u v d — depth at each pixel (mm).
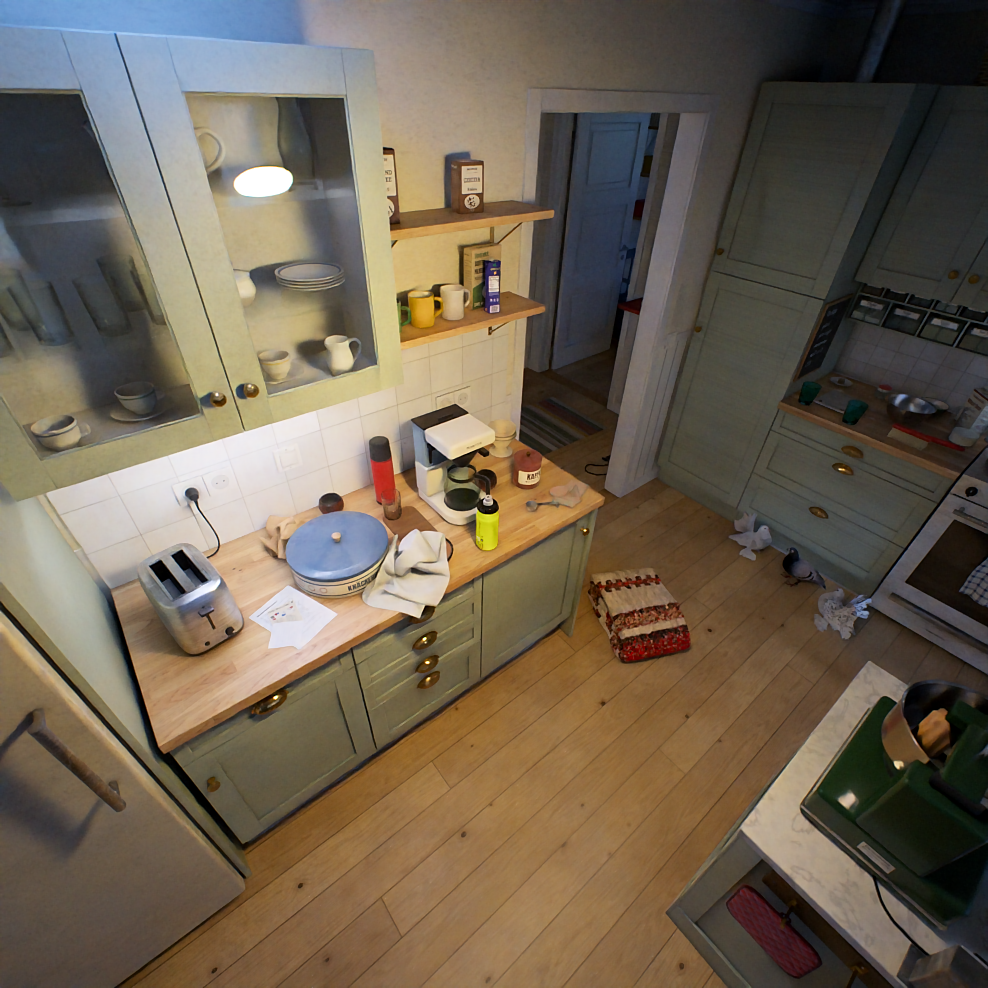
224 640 1416
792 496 2817
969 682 2407
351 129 1058
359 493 1958
